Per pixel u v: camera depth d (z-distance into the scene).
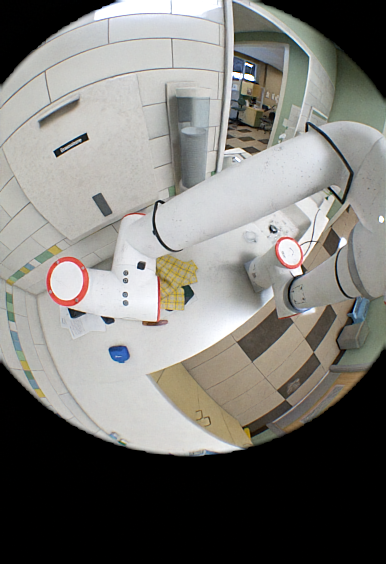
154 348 0.397
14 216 0.206
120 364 0.335
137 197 0.342
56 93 0.115
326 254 1.421
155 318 0.180
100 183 0.254
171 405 0.226
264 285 0.491
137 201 0.352
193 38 0.140
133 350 0.384
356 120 0.415
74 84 0.129
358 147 0.053
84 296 0.148
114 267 0.204
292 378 0.568
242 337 1.010
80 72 0.113
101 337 0.398
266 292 0.514
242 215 0.151
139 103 0.184
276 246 0.396
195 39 0.144
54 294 0.127
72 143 0.163
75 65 0.089
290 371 0.644
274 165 0.122
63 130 0.140
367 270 0.057
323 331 0.823
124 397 0.224
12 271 0.263
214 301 0.511
